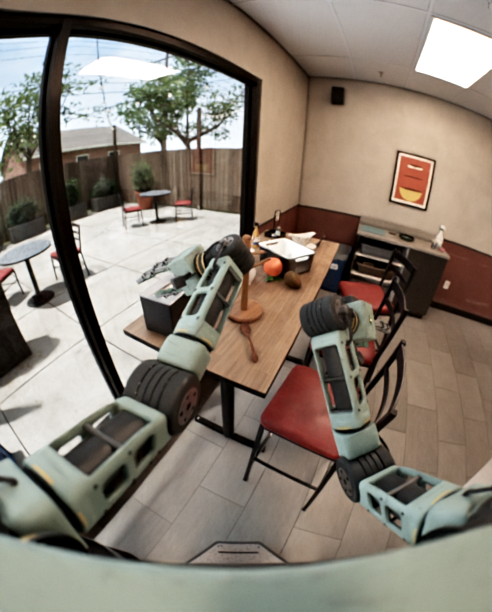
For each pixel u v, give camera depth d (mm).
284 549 938
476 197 2169
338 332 410
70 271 832
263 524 1080
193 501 1184
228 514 1130
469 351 2287
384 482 287
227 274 479
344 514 1098
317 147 2853
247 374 770
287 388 1070
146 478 1272
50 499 117
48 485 135
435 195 2452
